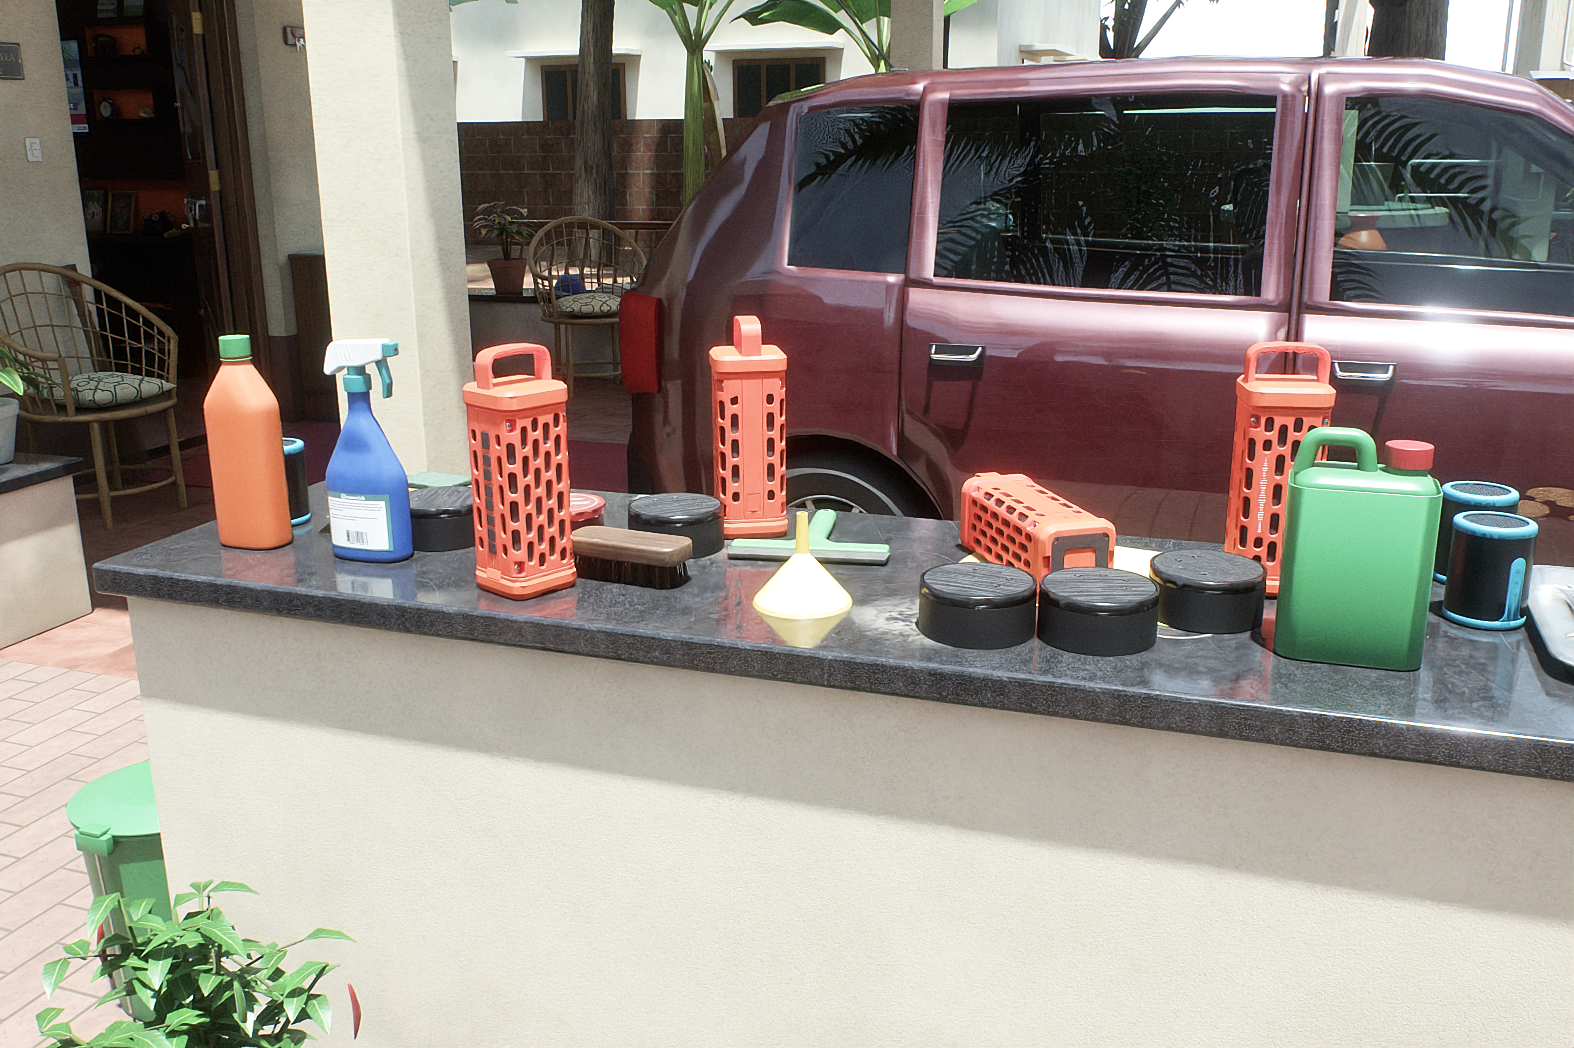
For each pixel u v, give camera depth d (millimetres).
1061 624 1386
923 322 3280
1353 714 1233
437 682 1607
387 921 1730
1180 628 1443
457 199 3105
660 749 1525
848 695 1429
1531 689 1282
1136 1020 1412
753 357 1722
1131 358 3128
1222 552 1517
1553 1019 1266
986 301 3224
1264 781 1303
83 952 1444
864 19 10540
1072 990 1428
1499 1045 1290
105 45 7924
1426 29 10982
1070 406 3195
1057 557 1506
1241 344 3046
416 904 1706
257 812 1759
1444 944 1283
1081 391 3179
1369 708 1244
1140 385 3131
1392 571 1305
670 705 1506
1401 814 1266
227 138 6365
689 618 1494
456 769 1630
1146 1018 1407
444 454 3143
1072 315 3160
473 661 1581
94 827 2037
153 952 1412
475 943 1690
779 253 3408
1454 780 1242
